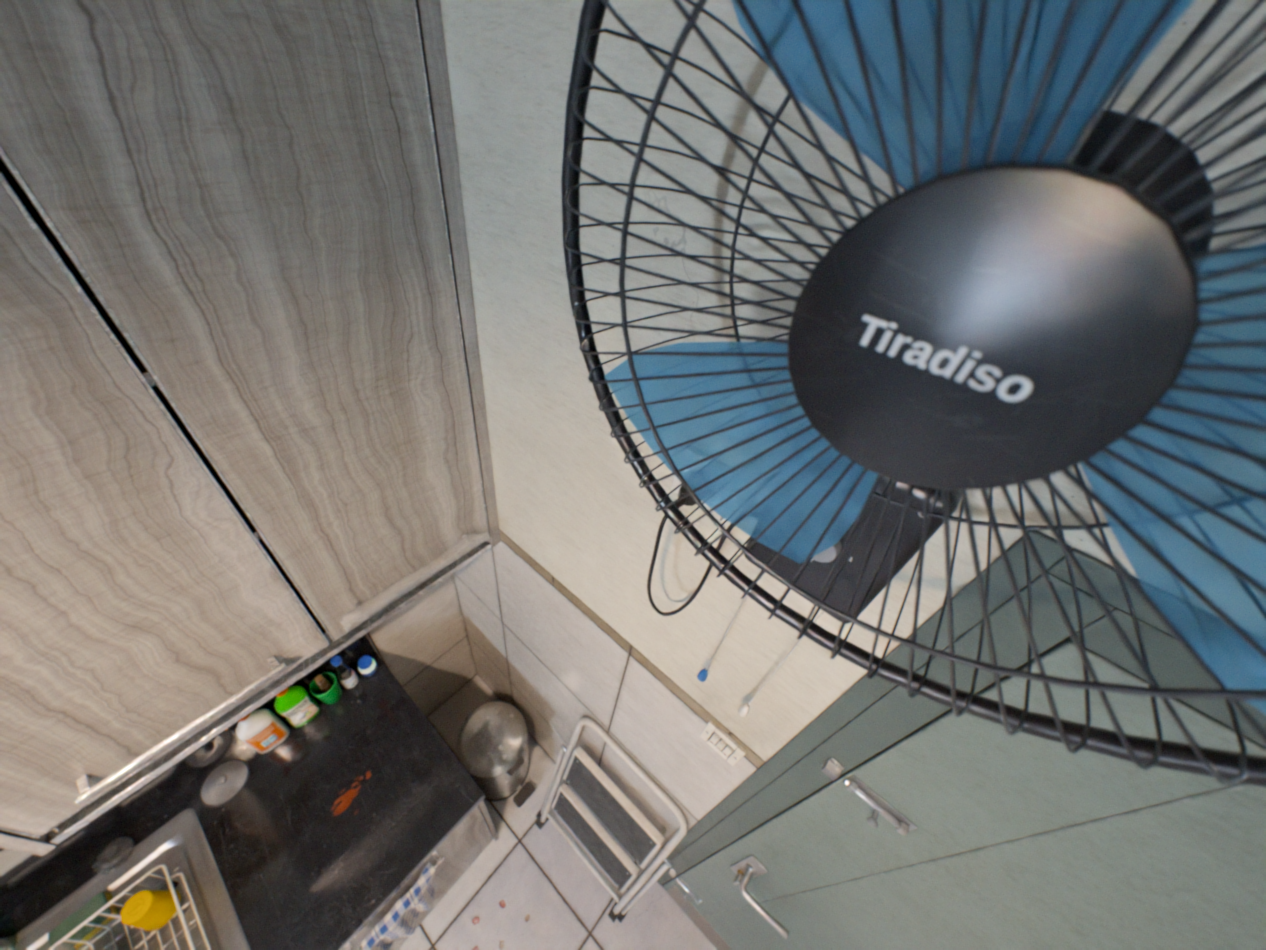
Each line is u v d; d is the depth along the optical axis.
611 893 1.624
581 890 1.745
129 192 0.418
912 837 0.641
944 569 0.438
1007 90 0.099
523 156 0.546
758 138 0.373
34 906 1.049
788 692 0.687
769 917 1.000
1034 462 0.124
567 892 1.737
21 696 0.558
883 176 0.331
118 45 0.374
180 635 0.670
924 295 0.122
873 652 0.206
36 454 0.460
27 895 1.050
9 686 0.543
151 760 0.741
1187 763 0.182
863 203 0.211
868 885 0.775
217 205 0.467
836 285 0.136
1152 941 0.466
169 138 0.420
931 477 0.144
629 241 0.502
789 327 0.154
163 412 0.520
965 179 0.107
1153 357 0.101
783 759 0.771
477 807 1.379
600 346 0.610
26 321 0.412
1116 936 0.492
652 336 0.543
